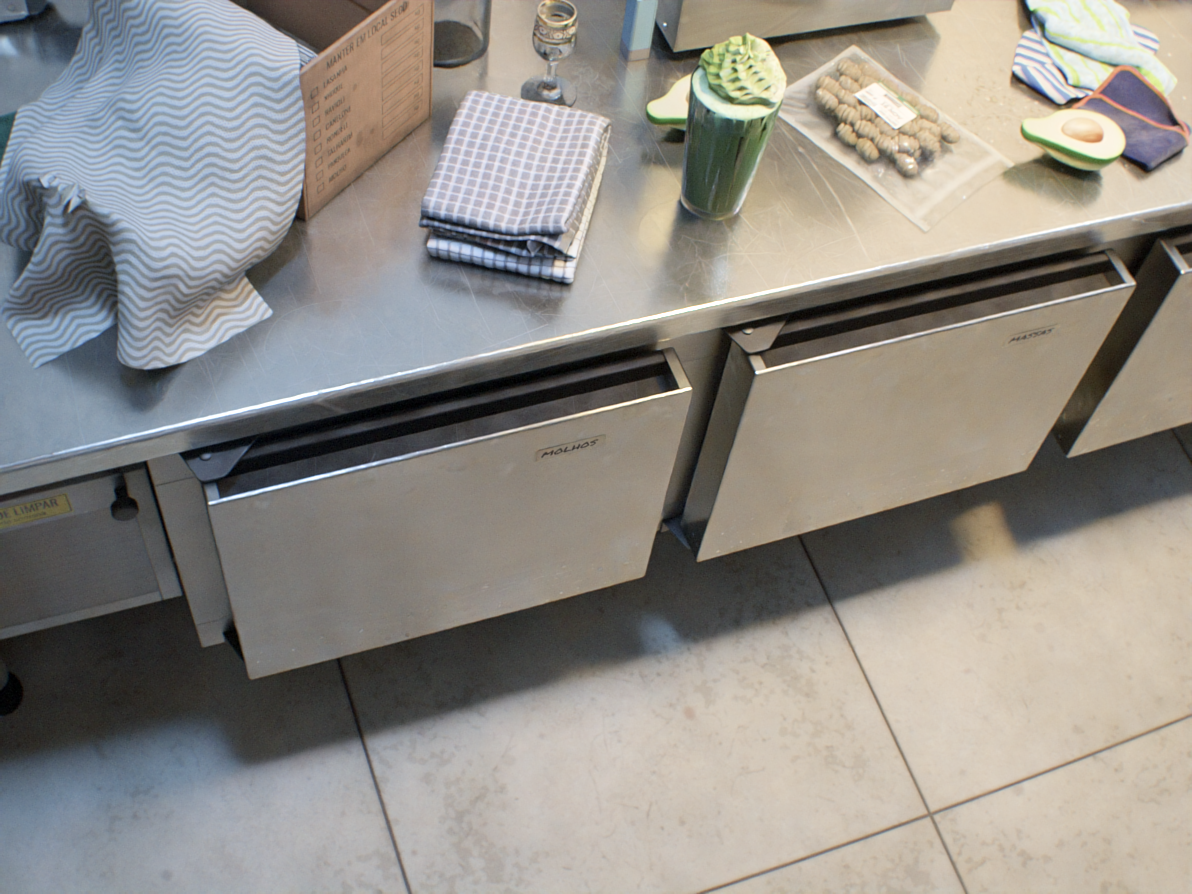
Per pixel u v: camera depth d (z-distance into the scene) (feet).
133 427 4.099
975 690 6.440
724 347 4.875
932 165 4.978
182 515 4.598
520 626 6.419
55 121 4.203
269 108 4.119
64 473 4.090
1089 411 5.842
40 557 4.870
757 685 6.364
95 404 4.129
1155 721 6.423
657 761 6.126
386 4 4.291
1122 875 5.997
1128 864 6.027
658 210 4.736
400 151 4.780
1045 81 5.218
